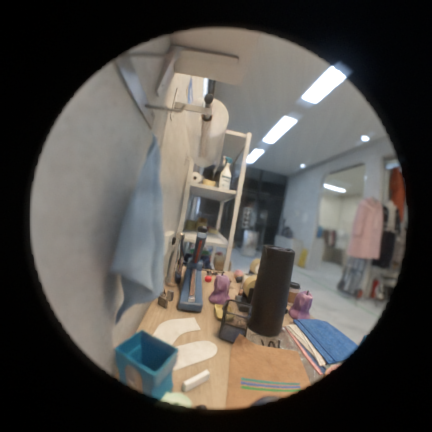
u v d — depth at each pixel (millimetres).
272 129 3639
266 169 6580
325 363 373
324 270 5027
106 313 285
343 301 2676
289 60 1840
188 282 754
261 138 4203
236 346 435
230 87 2610
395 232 2580
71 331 174
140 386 216
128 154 286
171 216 885
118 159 255
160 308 575
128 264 219
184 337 453
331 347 428
